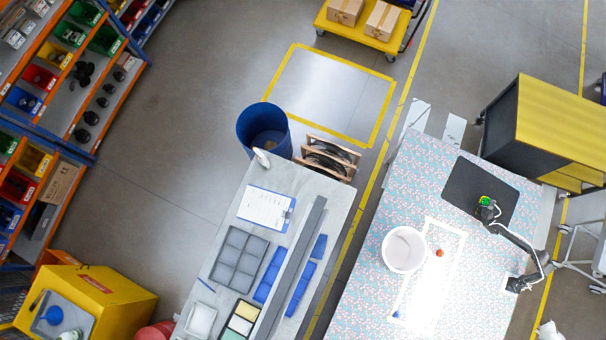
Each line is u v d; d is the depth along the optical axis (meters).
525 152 2.427
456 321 2.067
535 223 2.243
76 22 2.474
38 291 1.940
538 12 3.709
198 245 2.927
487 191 2.307
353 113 3.275
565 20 3.694
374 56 3.454
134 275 2.840
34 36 2.010
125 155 3.148
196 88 3.343
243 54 3.451
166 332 2.426
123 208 3.006
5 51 1.978
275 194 2.142
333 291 2.834
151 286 2.818
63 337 1.721
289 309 1.954
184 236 2.947
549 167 2.510
